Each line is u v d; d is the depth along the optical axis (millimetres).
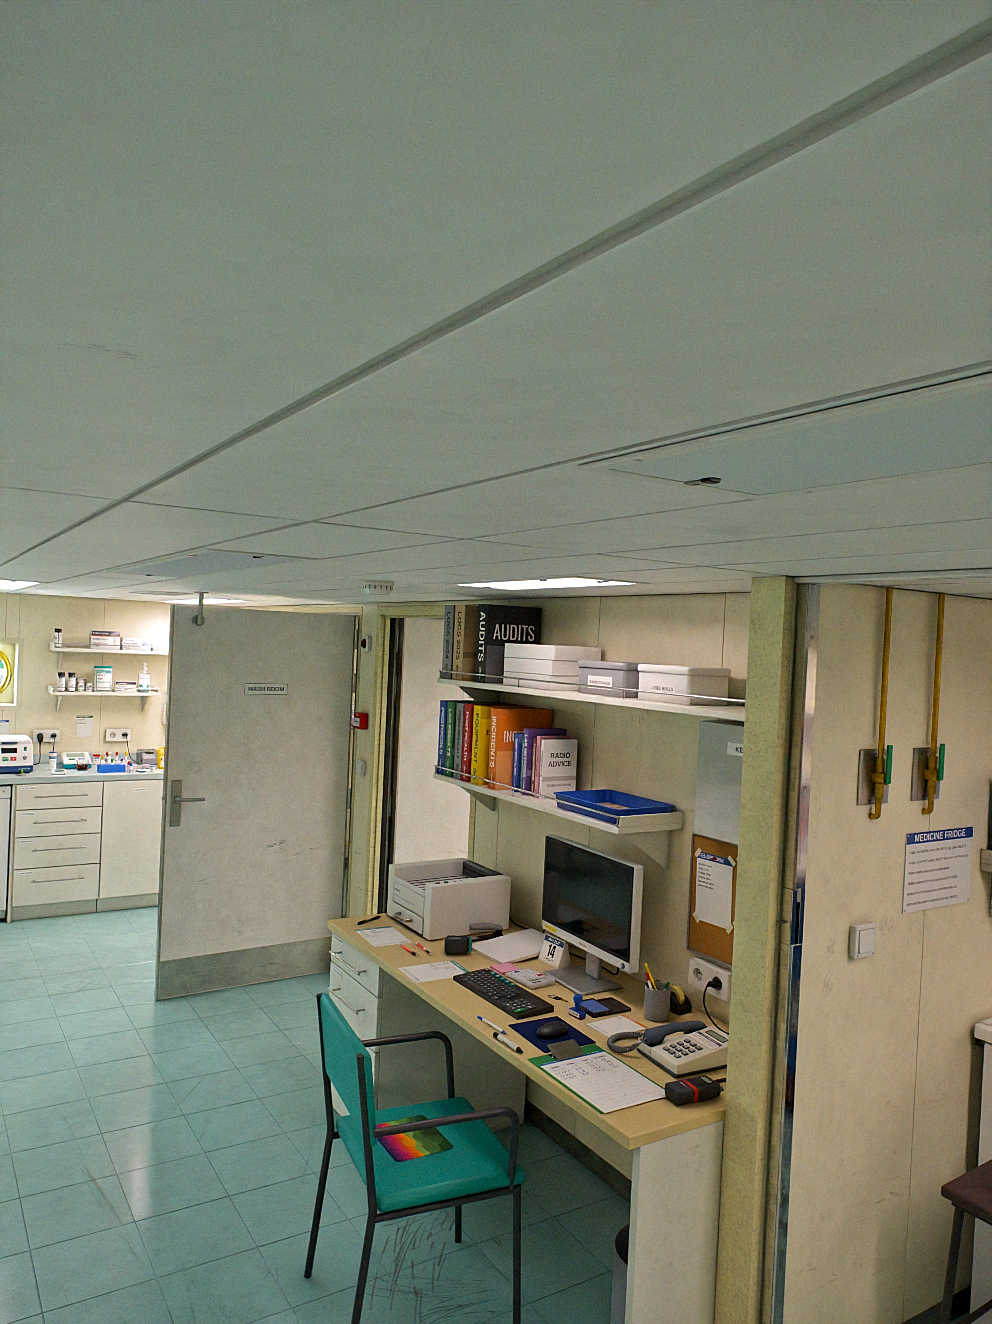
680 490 1103
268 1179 3197
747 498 1106
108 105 343
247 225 439
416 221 426
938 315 511
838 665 2298
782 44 291
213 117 348
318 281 504
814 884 2281
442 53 304
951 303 493
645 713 3172
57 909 5965
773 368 618
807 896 2269
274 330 588
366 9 284
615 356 608
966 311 503
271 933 4994
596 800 3269
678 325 545
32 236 463
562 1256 2865
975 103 317
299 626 5016
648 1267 2183
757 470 944
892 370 611
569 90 320
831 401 700
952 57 301
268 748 4946
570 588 3028
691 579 2425
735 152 355
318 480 1147
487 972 3101
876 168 361
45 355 667
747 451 859
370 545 1928
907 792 2463
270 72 318
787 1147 2211
